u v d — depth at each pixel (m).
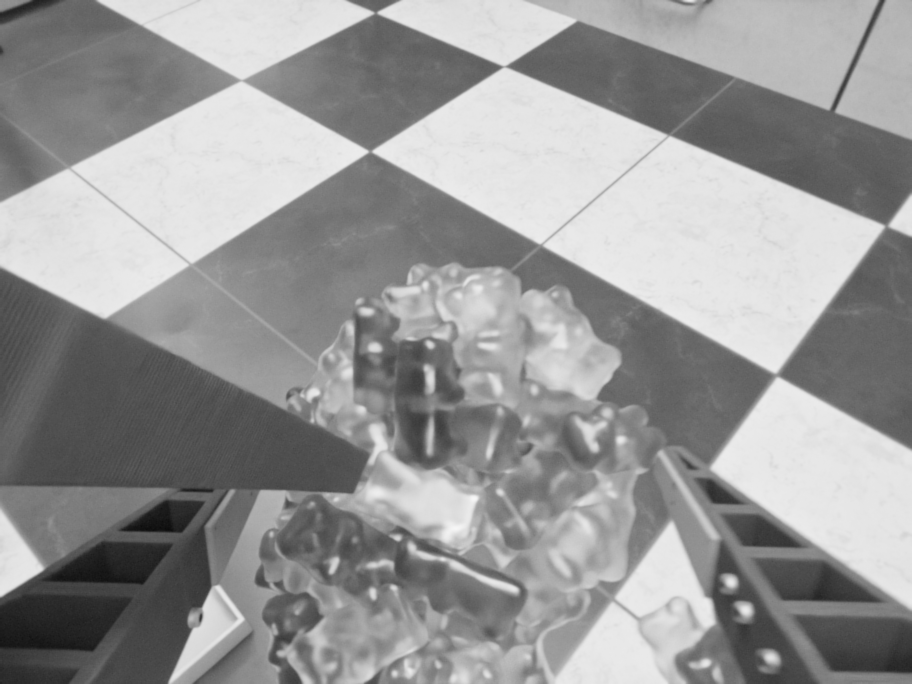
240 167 0.652
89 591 0.083
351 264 0.562
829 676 0.070
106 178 0.647
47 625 0.084
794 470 0.431
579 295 0.532
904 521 0.407
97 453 0.056
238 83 0.751
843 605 0.082
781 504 0.416
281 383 0.486
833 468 0.431
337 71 0.761
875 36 0.700
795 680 0.074
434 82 0.740
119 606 0.083
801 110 0.686
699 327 0.508
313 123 0.696
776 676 0.079
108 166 0.659
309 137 0.681
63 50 0.811
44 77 0.771
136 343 0.056
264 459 0.075
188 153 0.669
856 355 0.487
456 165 0.644
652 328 0.509
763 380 0.476
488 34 0.806
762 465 0.434
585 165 0.638
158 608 0.084
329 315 0.526
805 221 0.580
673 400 0.467
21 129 0.705
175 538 0.094
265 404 0.072
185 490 0.109
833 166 0.627
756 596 0.084
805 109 0.687
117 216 0.610
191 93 0.740
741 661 0.088
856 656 0.082
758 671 0.083
